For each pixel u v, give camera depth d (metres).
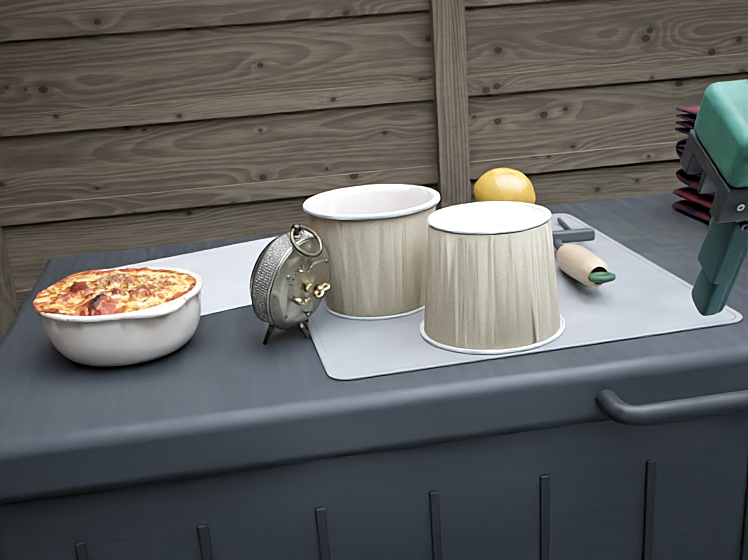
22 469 0.680
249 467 0.713
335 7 1.189
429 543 0.780
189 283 0.823
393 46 1.223
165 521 0.731
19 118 1.173
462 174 1.281
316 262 0.803
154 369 0.784
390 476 0.751
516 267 0.748
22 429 0.694
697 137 0.476
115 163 1.216
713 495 0.812
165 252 1.111
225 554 0.751
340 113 1.242
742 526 0.830
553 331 0.787
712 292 0.530
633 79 1.288
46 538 0.719
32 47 1.150
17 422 0.705
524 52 1.254
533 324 0.767
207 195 1.246
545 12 1.240
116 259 1.097
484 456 0.759
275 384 0.741
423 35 1.224
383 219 0.811
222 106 1.209
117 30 1.156
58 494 0.694
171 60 1.183
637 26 1.267
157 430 0.690
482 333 0.762
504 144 1.295
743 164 0.441
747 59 1.305
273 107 1.220
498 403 0.727
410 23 1.216
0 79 1.157
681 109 1.093
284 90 1.219
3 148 1.187
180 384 0.752
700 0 1.269
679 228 1.073
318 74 1.219
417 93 1.245
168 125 1.211
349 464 0.741
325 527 0.754
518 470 0.770
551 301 0.779
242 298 0.935
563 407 0.738
